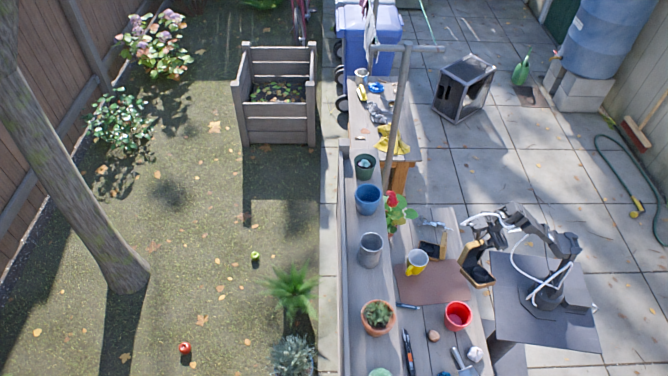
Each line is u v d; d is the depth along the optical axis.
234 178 3.329
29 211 2.937
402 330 1.641
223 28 4.991
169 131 3.706
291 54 3.578
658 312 2.566
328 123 3.800
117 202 3.146
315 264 2.808
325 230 3.000
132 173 3.354
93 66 3.700
